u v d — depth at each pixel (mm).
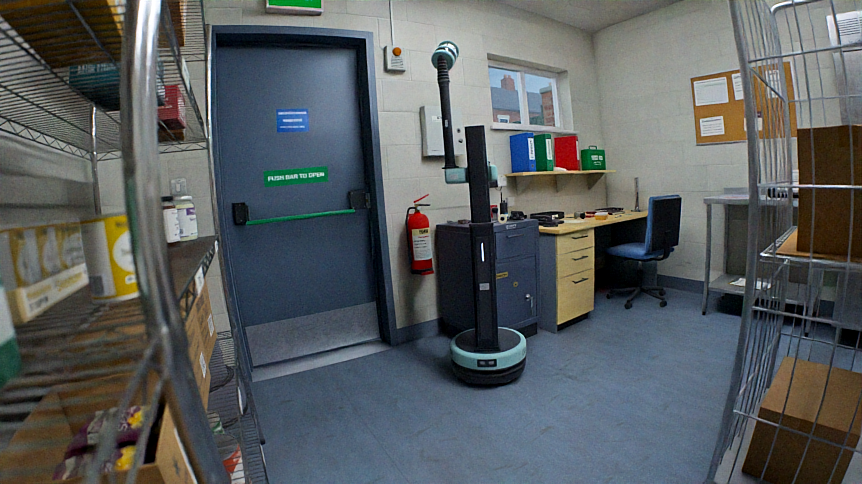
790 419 674
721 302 2532
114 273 364
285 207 2241
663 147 2977
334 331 2455
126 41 228
